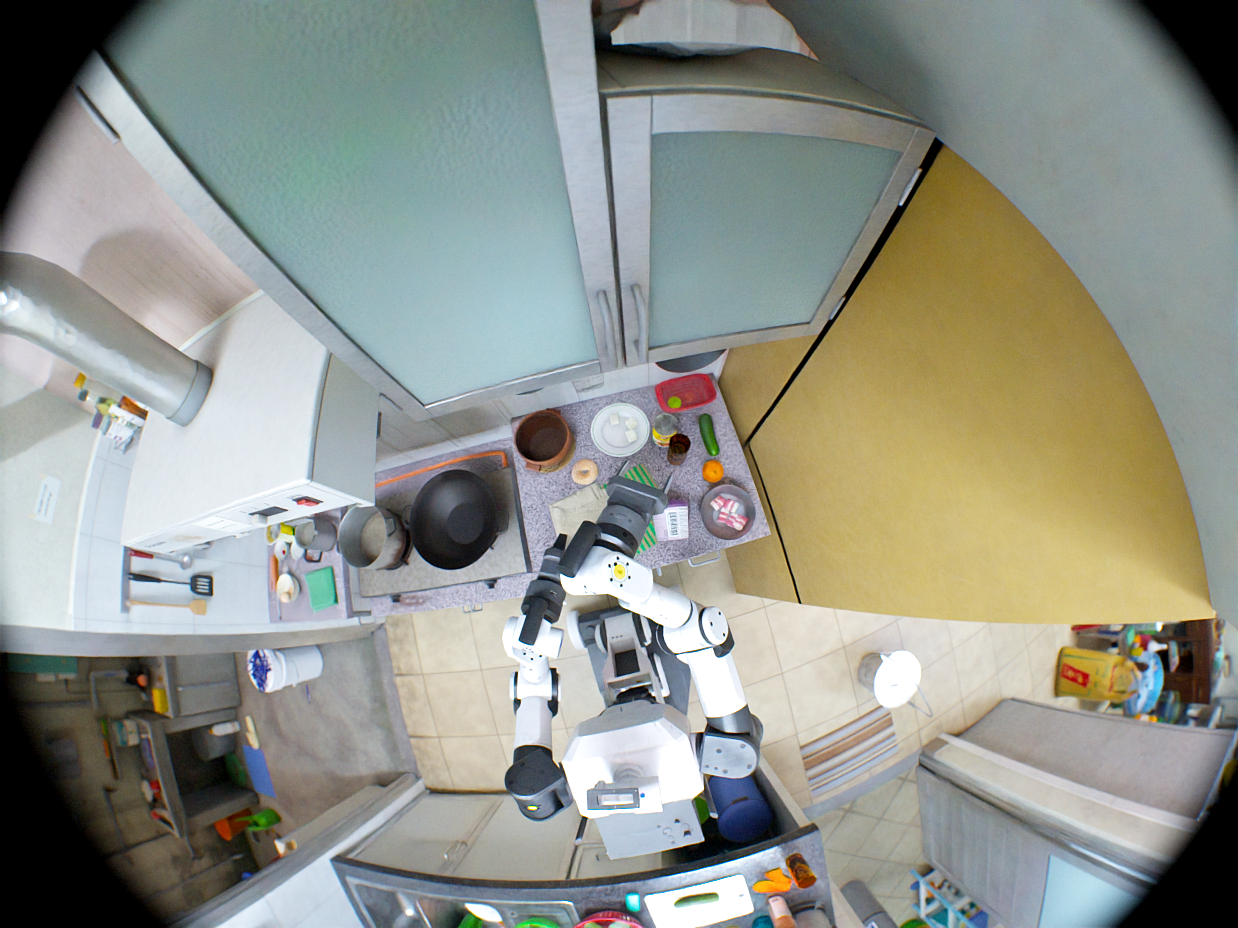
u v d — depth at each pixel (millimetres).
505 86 152
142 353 228
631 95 176
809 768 1388
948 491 408
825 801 1298
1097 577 179
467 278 300
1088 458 193
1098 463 182
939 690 1479
